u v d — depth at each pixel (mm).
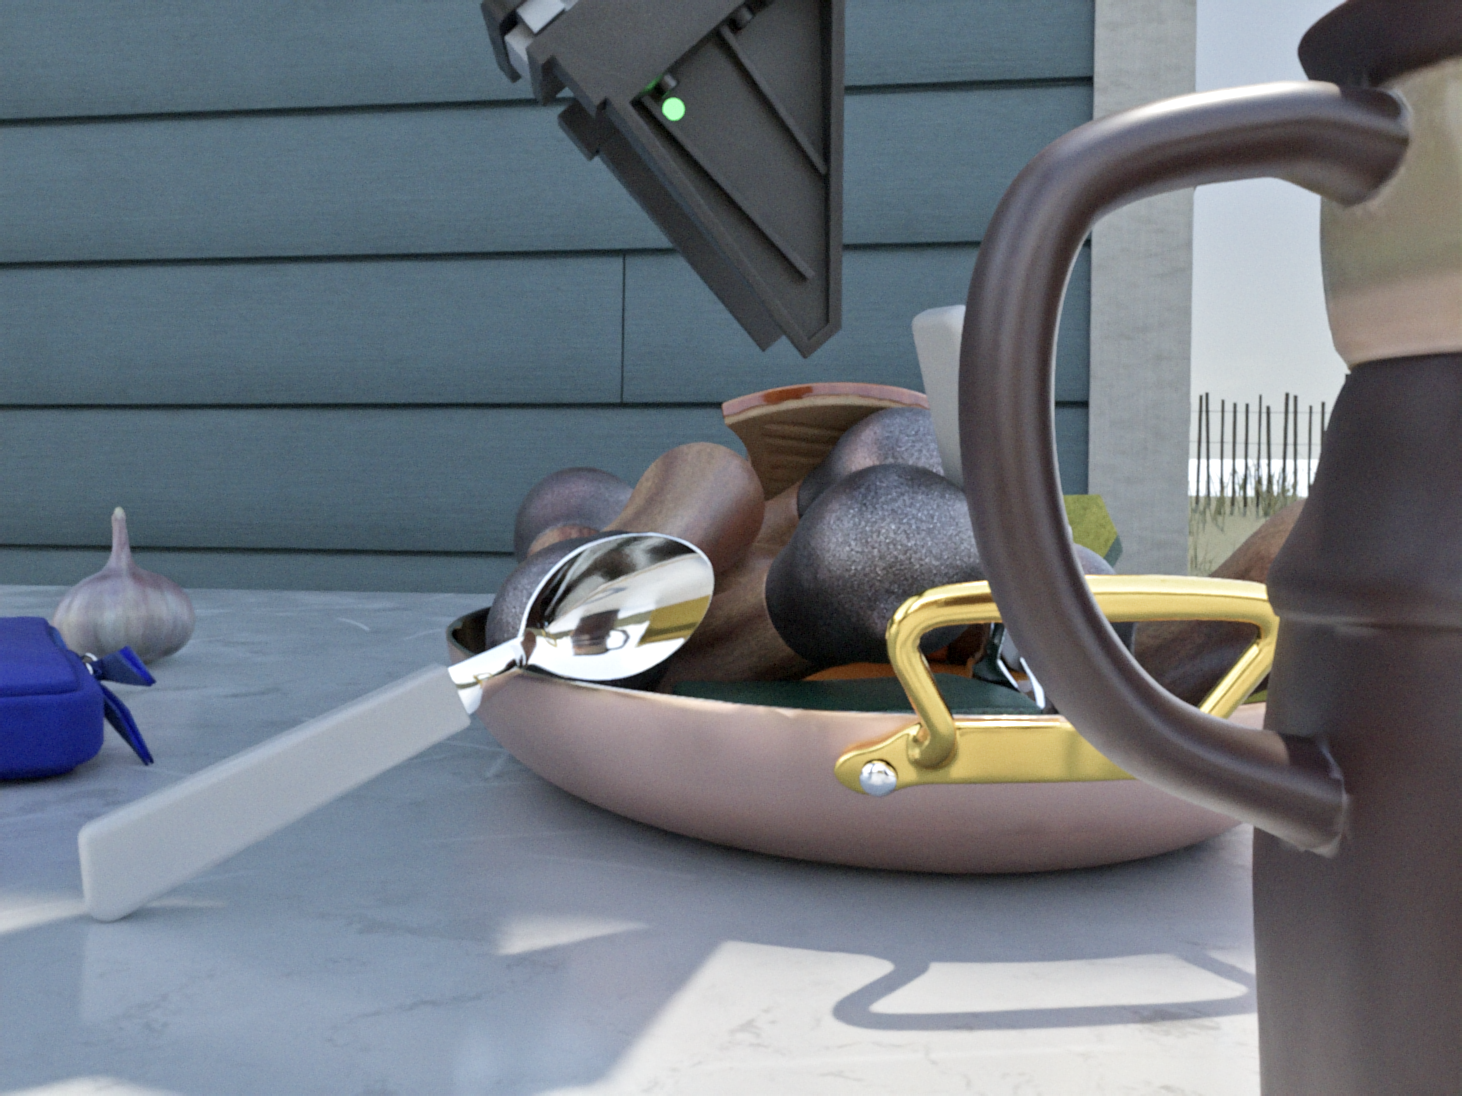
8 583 1504
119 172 1462
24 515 1494
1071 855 353
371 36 1411
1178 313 1286
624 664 385
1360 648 144
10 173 1483
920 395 573
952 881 364
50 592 1116
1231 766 145
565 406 1401
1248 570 379
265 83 1429
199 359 1454
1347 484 151
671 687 481
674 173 373
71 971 299
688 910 340
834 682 455
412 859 382
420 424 1423
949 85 1325
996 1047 262
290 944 316
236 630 879
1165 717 145
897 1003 283
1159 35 1279
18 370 1487
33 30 1472
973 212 1321
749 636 452
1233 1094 243
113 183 1463
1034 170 144
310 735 345
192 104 1441
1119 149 141
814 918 335
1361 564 143
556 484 593
